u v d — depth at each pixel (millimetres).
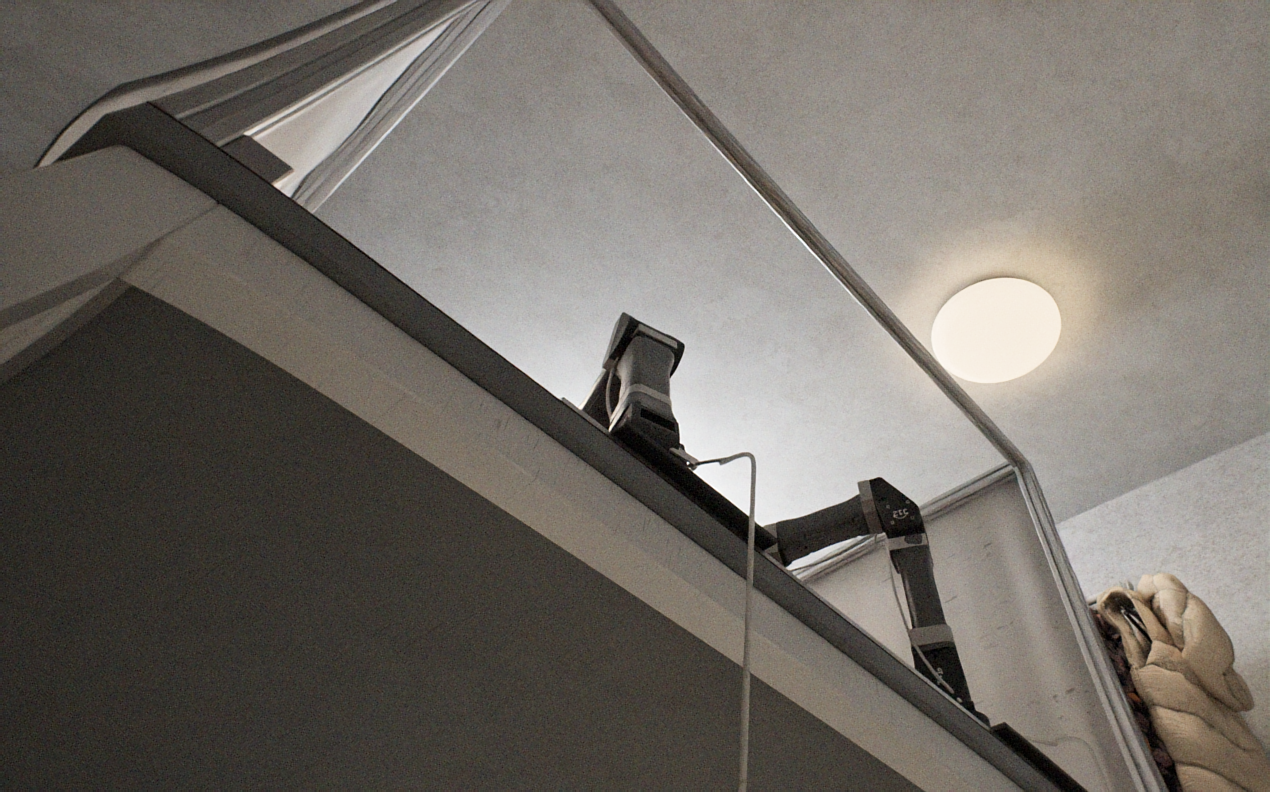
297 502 567
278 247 438
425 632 660
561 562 606
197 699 700
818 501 2818
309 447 535
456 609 641
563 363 2452
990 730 824
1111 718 1219
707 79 1924
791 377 2480
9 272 345
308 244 444
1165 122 1983
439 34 1145
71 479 547
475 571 613
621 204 2125
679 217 2147
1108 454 2664
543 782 809
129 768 743
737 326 2363
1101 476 2726
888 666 702
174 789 770
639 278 2265
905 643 1607
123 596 619
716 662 685
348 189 2108
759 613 606
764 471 2731
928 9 1827
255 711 717
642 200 2117
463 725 745
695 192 2102
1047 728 1311
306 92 514
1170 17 1838
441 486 557
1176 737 1737
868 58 1892
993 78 1919
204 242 407
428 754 773
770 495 2802
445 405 469
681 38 1868
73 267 359
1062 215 2137
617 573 549
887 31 1856
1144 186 2086
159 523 576
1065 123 1985
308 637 661
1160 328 2355
